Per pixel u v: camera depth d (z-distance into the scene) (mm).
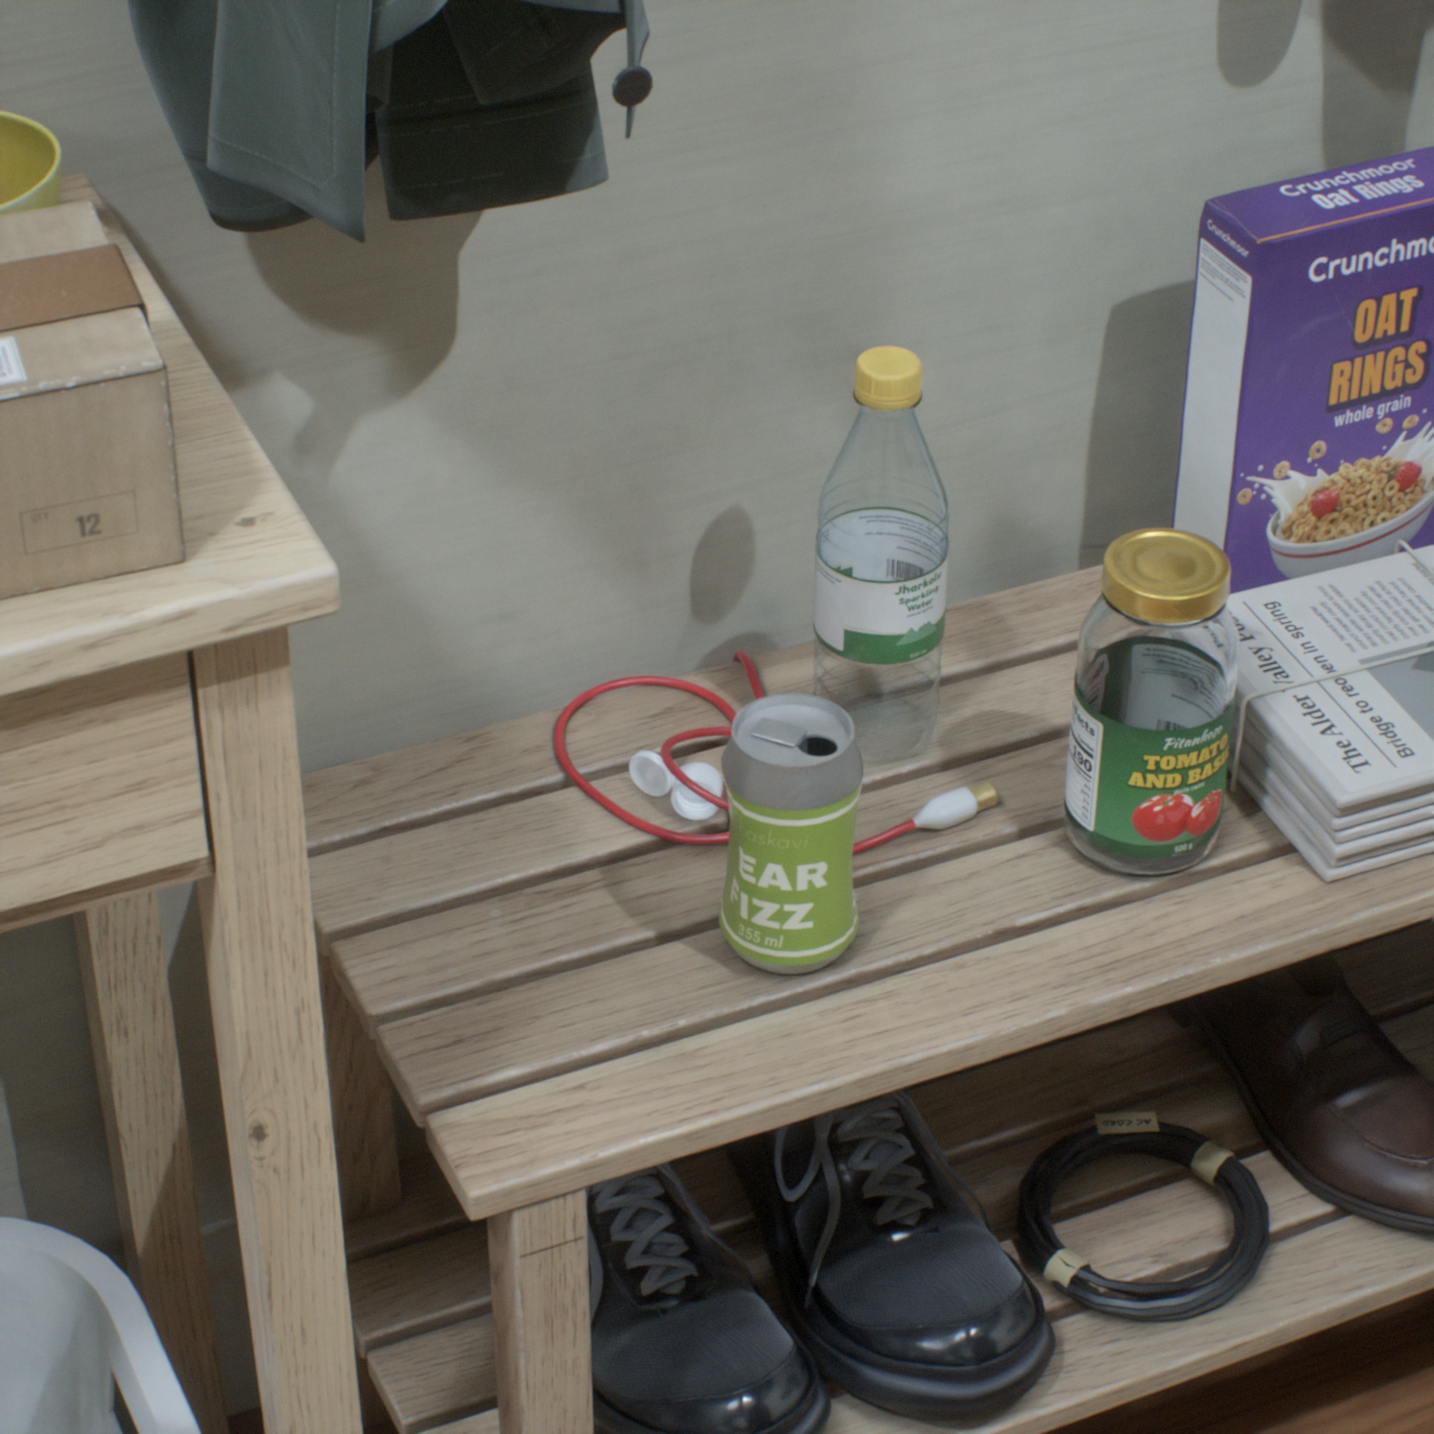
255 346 1558
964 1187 1752
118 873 1256
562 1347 1527
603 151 1461
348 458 1615
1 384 1143
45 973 1712
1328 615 1693
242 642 1225
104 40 1439
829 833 1505
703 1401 1642
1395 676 1651
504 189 1444
